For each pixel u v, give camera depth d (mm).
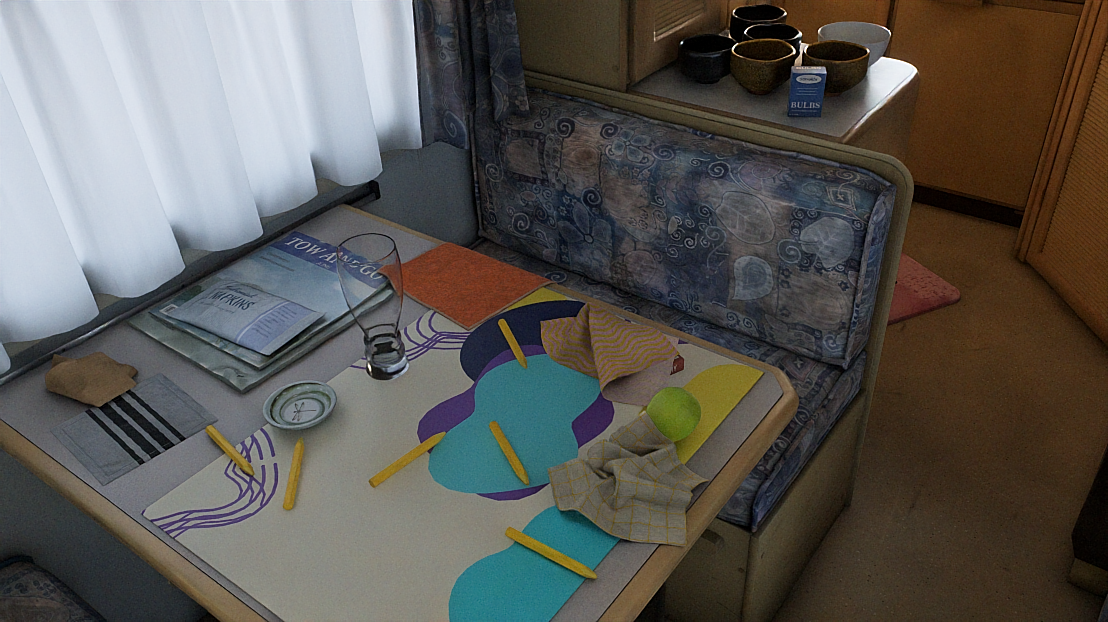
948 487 2034
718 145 1701
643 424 1157
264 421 1250
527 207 1979
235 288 1481
